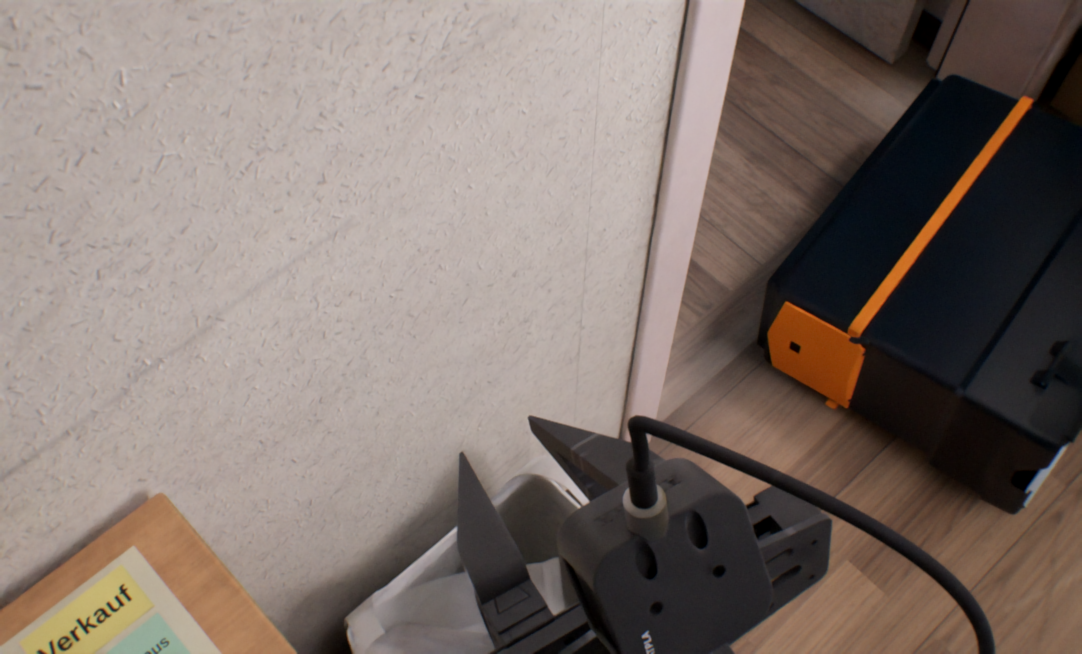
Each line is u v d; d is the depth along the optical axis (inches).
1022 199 61.93
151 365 27.68
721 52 37.23
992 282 59.22
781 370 64.88
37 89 20.02
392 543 47.50
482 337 40.13
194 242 25.75
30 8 18.86
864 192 62.88
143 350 27.07
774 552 15.72
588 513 12.62
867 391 61.18
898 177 63.26
